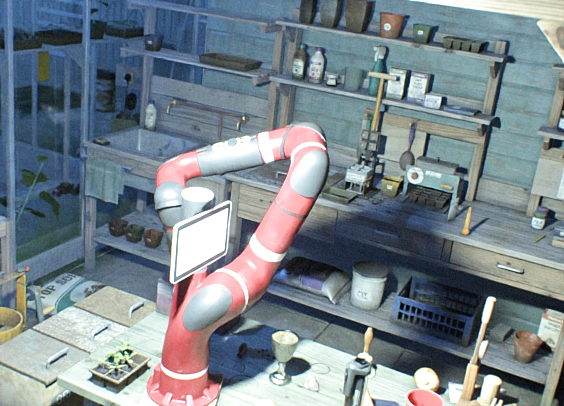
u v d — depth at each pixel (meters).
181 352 1.997
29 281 4.210
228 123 4.349
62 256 4.451
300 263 4.101
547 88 3.555
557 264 3.133
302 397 2.184
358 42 3.924
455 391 2.298
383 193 3.730
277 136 2.065
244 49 4.243
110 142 4.301
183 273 1.910
